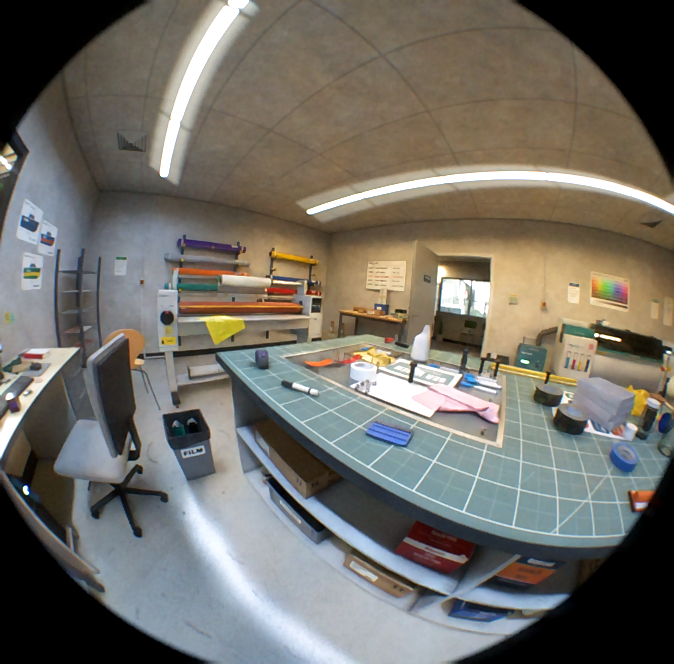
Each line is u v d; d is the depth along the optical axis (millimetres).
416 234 3459
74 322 1373
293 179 2361
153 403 1566
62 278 1004
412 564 285
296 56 568
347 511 528
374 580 348
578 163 575
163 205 2377
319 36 409
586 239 1336
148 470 804
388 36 365
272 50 493
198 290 2996
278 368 821
